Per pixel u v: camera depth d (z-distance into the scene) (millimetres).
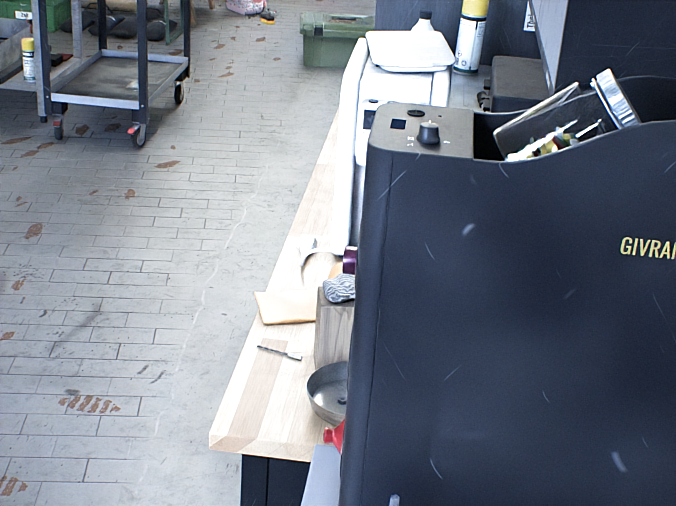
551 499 1215
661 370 1128
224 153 4883
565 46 1388
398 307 1133
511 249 1089
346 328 1565
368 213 1099
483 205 1072
